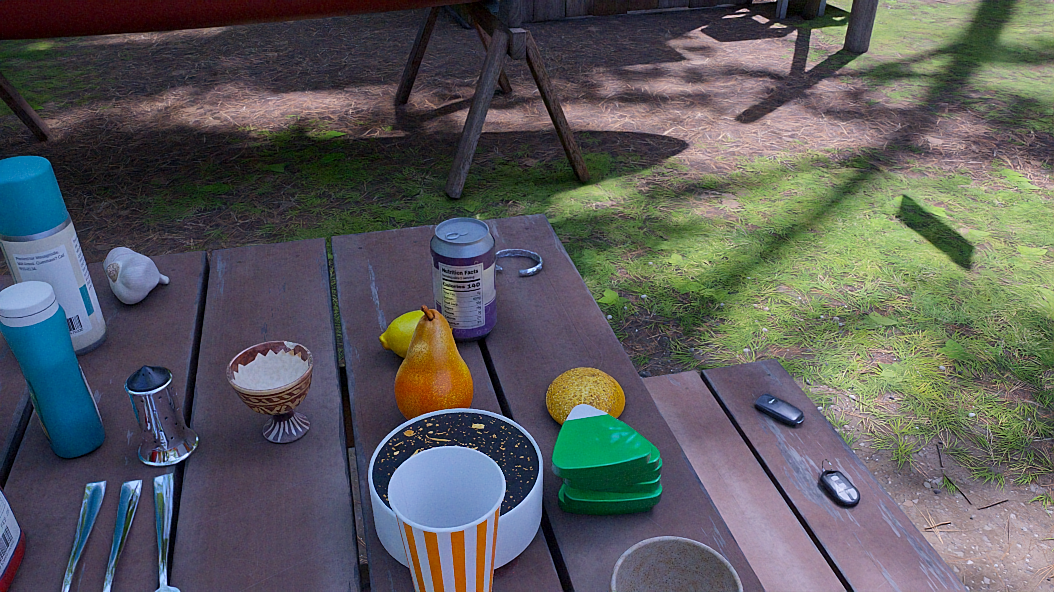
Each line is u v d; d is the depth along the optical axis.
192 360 0.885
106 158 3.182
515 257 1.054
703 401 1.318
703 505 0.705
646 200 2.885
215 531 0.681
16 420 0.795
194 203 2.862
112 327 0.924
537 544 0.670
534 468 0.669
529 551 0.664
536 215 1.151
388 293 0.983
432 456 0.572
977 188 2.967
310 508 0.702
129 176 3.048
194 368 0.890
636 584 0.601
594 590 0.633
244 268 1.031
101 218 2.771
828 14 4.972
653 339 2.196
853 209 2.829
